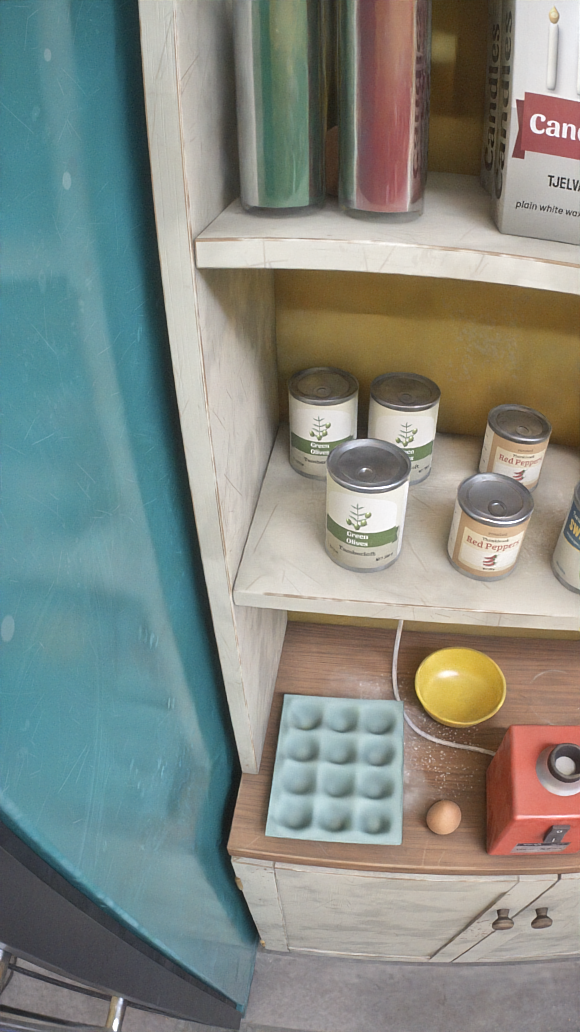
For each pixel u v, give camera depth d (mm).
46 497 292
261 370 598
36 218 243
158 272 408
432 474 658
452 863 680
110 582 382
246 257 347
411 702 862
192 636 586
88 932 339
